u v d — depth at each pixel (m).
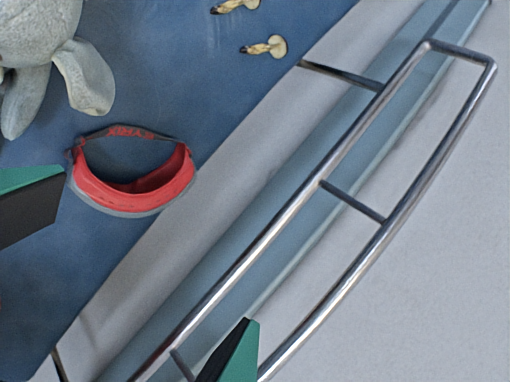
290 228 0.565
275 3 0.459
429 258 0.453
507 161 0.453
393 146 0.573
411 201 0.393
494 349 0.343
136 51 0.379
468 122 0.407
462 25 0.599
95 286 0.488
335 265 0.520
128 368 0.568
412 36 0.650
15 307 0.407
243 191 0.684
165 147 0.464
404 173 0.539
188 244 0.683
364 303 0.468
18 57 0.170
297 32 0.508
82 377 0.636
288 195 0.600
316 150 0.620
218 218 0.680
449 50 0.477
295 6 0.482
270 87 0.530
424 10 0.674
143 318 0.642
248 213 0.622
